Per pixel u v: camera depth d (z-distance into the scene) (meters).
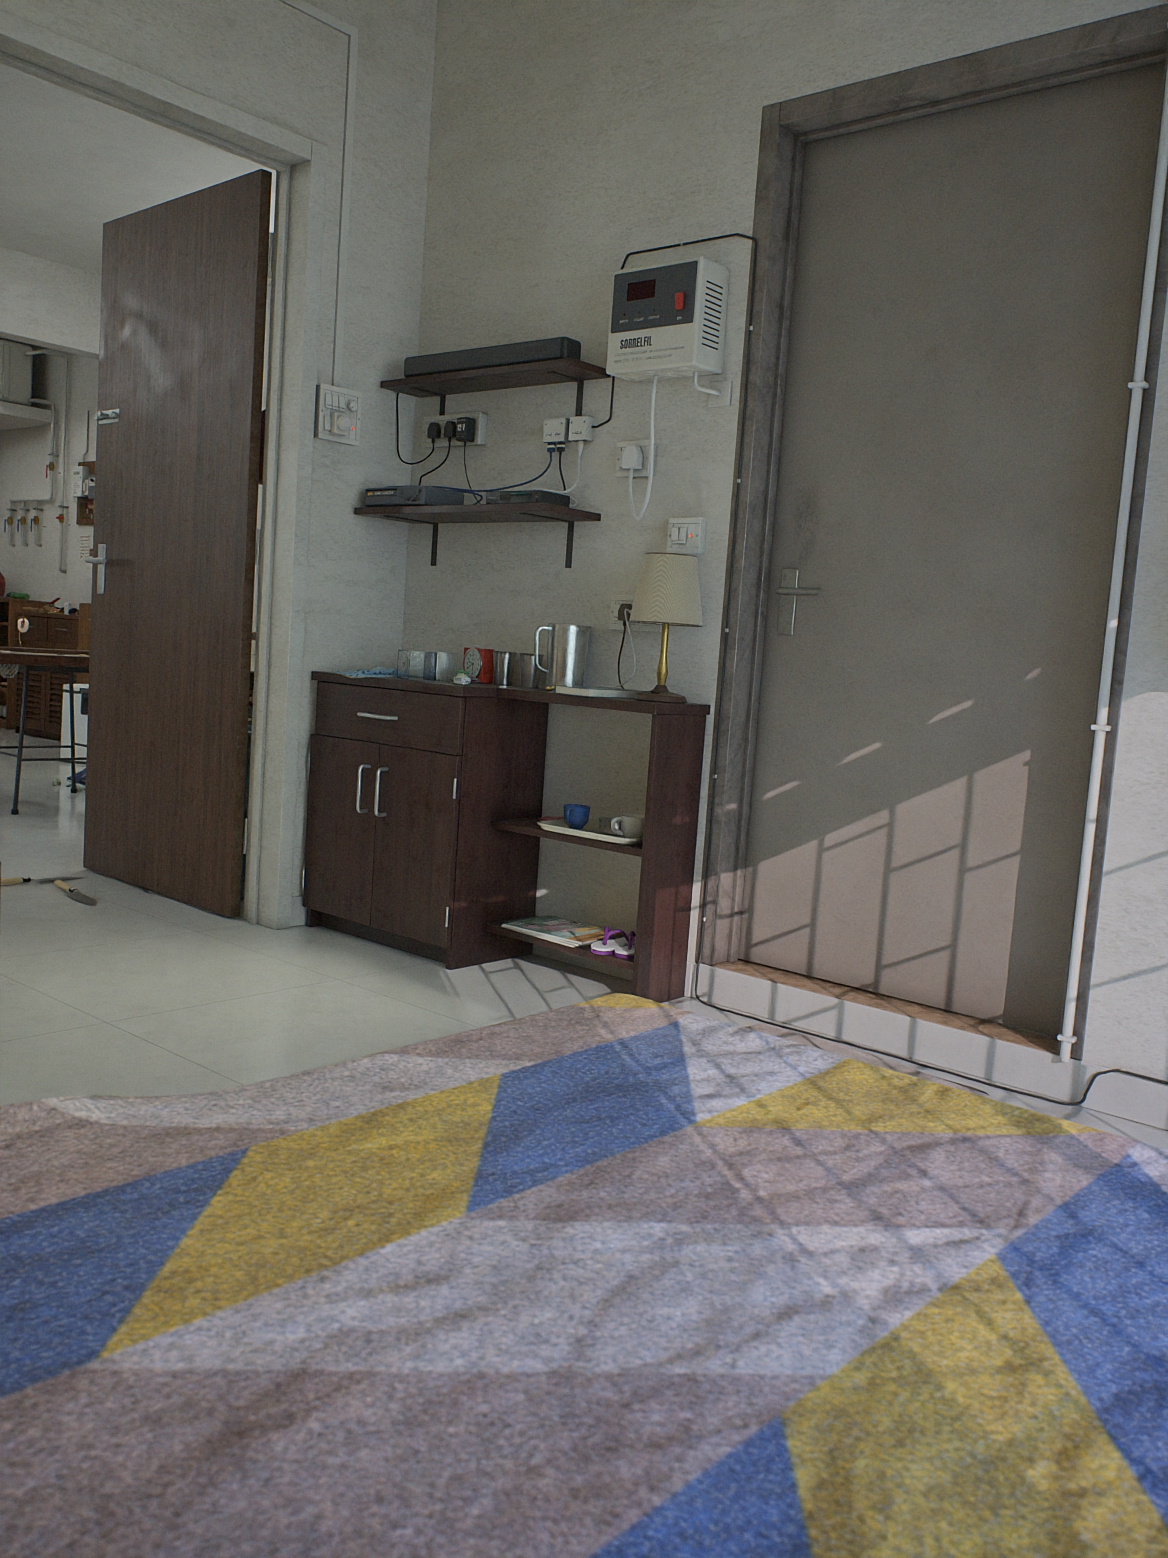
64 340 7.465
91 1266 1.052
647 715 3.266
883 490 2.935
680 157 3.147
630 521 3.281
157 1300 1.006
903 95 2.773
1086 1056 2.577
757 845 3.183
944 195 2.819
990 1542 0.793
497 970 3.330
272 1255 1.091
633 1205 1.240
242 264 3.548
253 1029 2.703
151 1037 2.605
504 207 3.530
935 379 2.846
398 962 3.341
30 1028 2.609
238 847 3.674
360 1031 2.740
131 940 3.376
